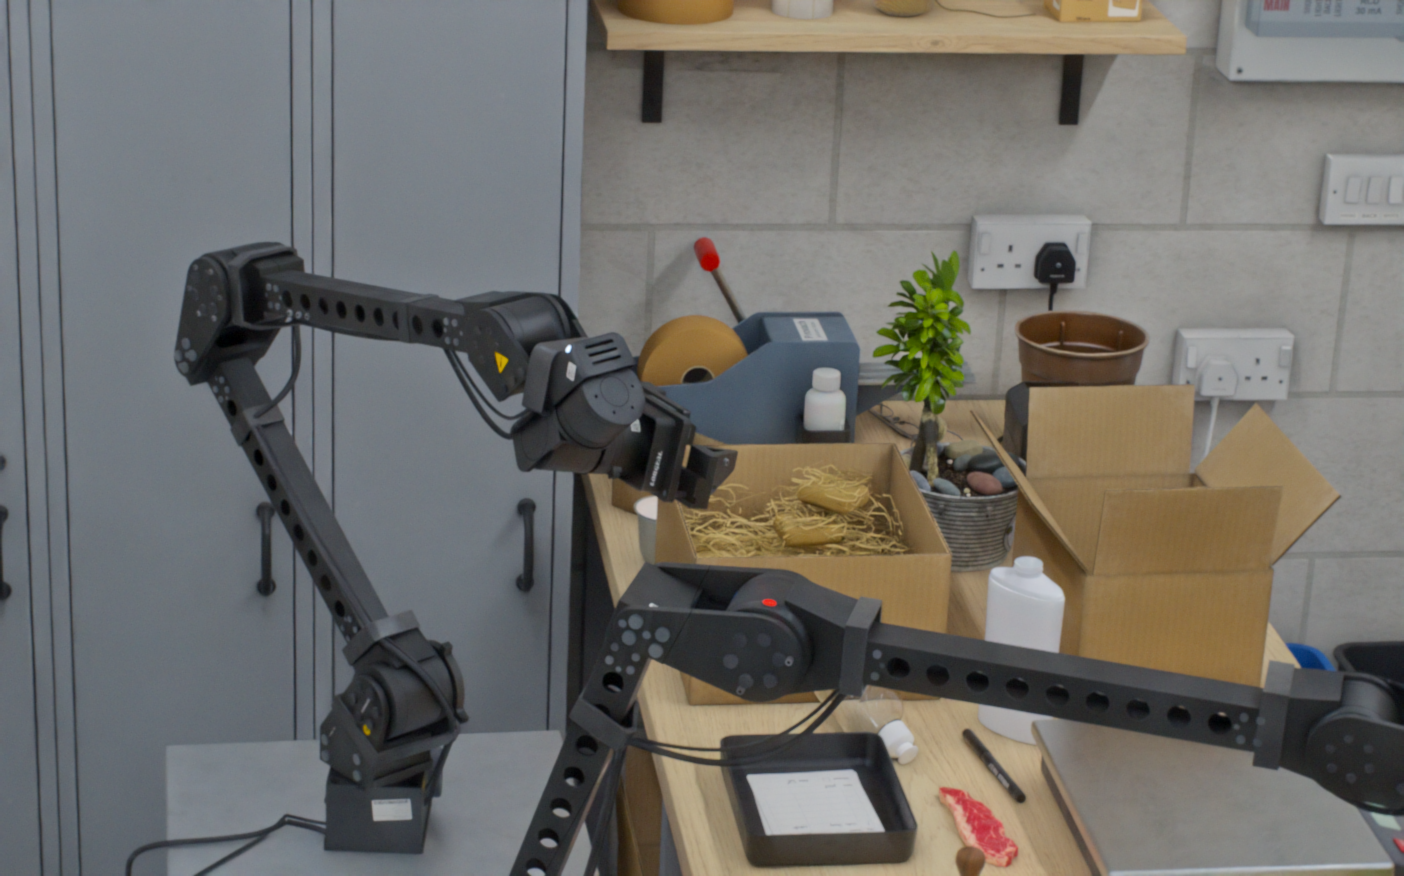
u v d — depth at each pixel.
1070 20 3.671
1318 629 4.177
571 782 2.958
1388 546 4.146
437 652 2.784
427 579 3.477
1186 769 2.924
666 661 2.107
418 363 3.382
